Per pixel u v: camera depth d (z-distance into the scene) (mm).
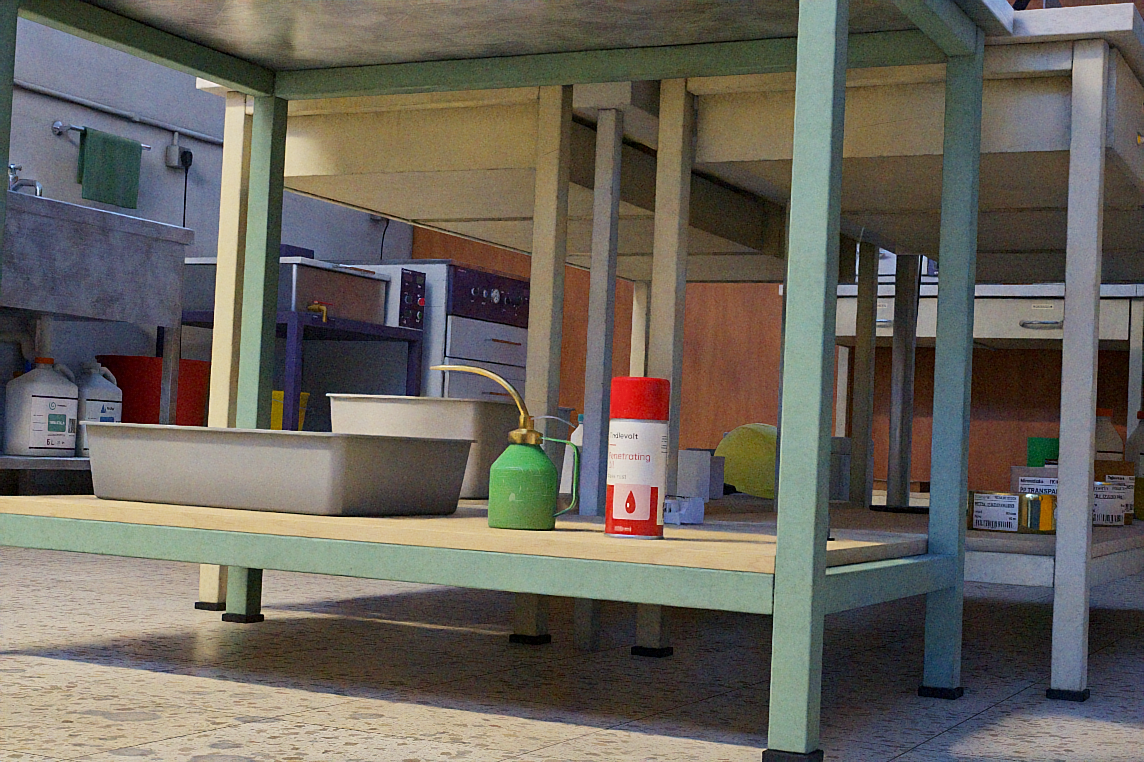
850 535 2197
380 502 2104
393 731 1734
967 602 3728
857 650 2678
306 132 2835
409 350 6303
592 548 1753
